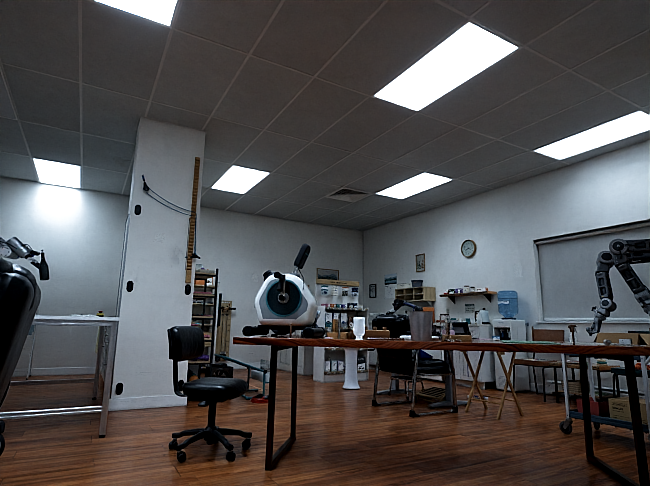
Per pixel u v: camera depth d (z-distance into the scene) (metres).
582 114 4.334
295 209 8.102
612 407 3.259
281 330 3.031
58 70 3.746
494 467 2.580
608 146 5.073
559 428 3.636
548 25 3.076
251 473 2.394
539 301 5.881
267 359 8.222
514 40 3.238
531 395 5.429
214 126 4.755
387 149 5.281
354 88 3.941
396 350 4.242
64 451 2.731
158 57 3.536
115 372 4.068
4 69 3.748
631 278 2.514
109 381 3.139
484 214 6.814
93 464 2.494
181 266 4.523
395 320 4.232
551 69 3.596
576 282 5.499
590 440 2.755
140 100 4.226
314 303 2.723
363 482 2.290
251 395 5.015
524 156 5.414
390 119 4.515
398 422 3.746
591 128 4.610
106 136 5.065
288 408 4.278
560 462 2.702
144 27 3.179
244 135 4.968
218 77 3.807
